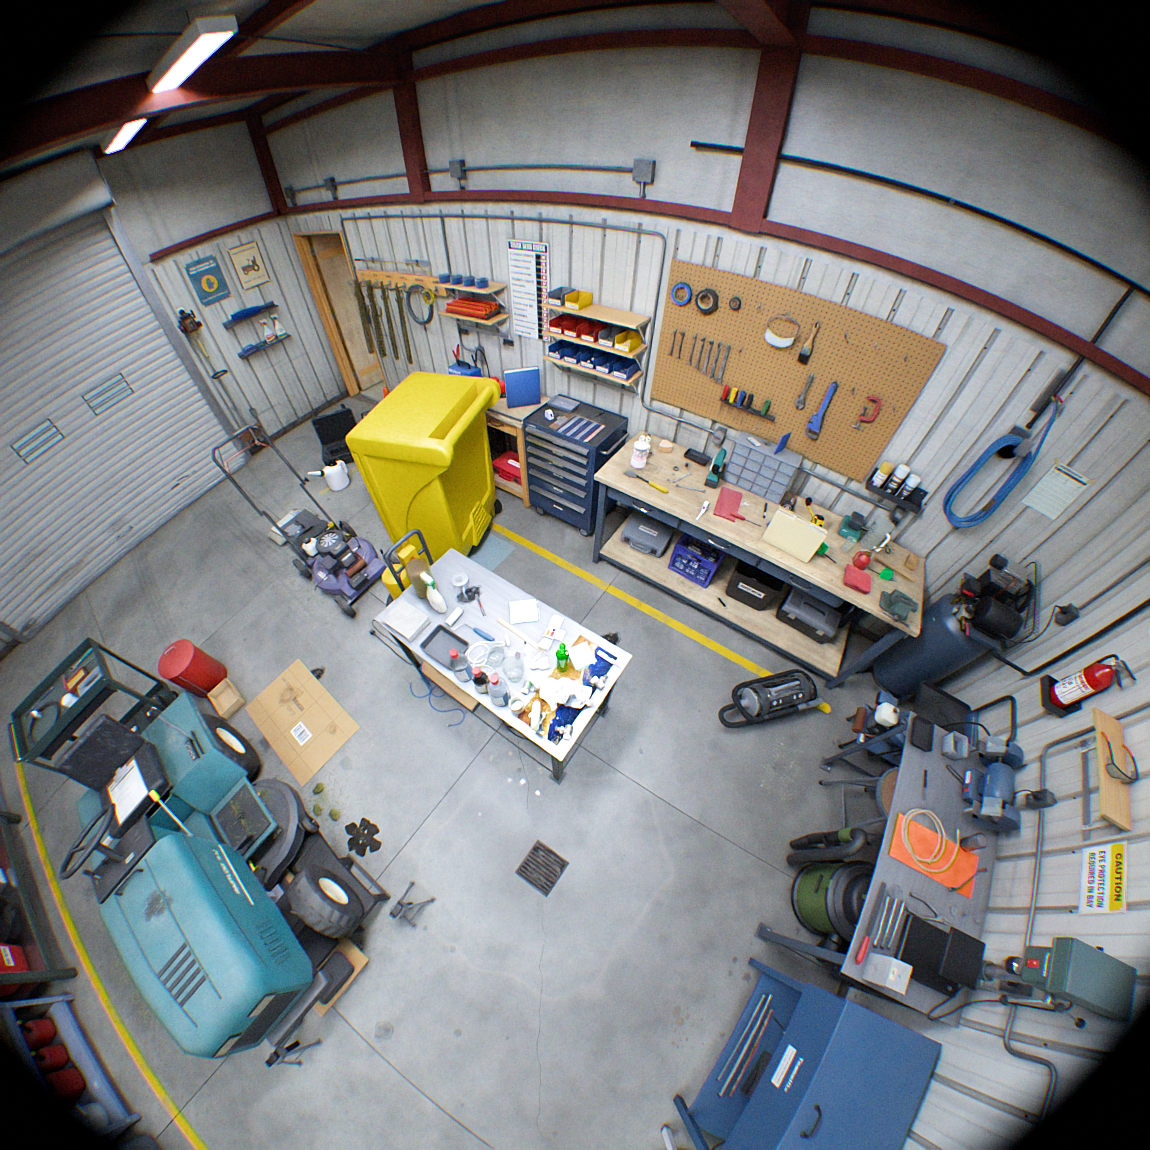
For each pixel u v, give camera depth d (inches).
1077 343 39.54
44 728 60.05
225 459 154.47
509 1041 58.14
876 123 39.42
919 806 54.02
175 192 89.87
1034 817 44.34
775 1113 32.54
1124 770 32.37
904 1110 27.70
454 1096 51.33
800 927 68.75
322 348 170.86
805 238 56.41
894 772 67.70
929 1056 31.36
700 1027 58.90
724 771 89.88
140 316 101.92
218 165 94.97
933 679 81.26
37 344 78.73
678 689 102.56
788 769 89.39
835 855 60.24
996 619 62.19
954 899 44.75
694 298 76.84
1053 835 39.29
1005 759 51.21
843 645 102.34
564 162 69.91
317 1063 52.43
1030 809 46.39
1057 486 55.03
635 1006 61.99
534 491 129.78
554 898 74.66
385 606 117.68
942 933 41.29
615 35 45.48
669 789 87.88
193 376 126.95
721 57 43.09
